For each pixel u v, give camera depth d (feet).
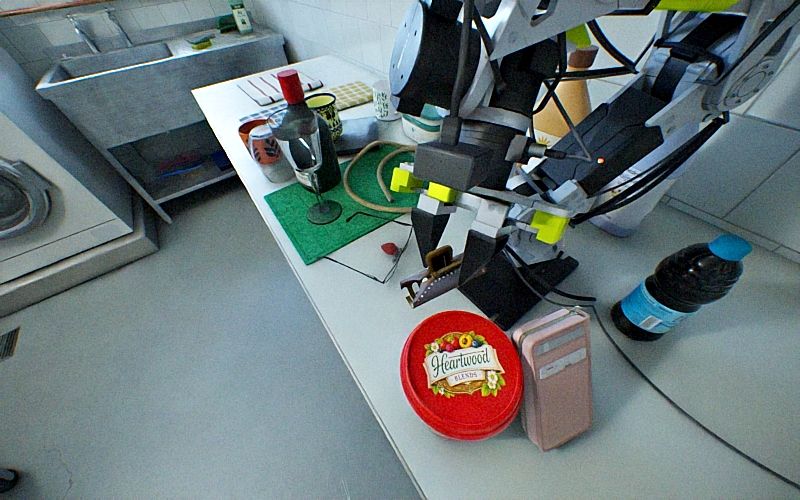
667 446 0.963
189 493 3.257
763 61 0.733
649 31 1.460
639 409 1.038
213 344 4.458
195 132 7.344
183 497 3.237
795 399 1.027
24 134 4.094
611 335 1.225
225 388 4.003
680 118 0.861
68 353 4.520
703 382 1.083
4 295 4.880
